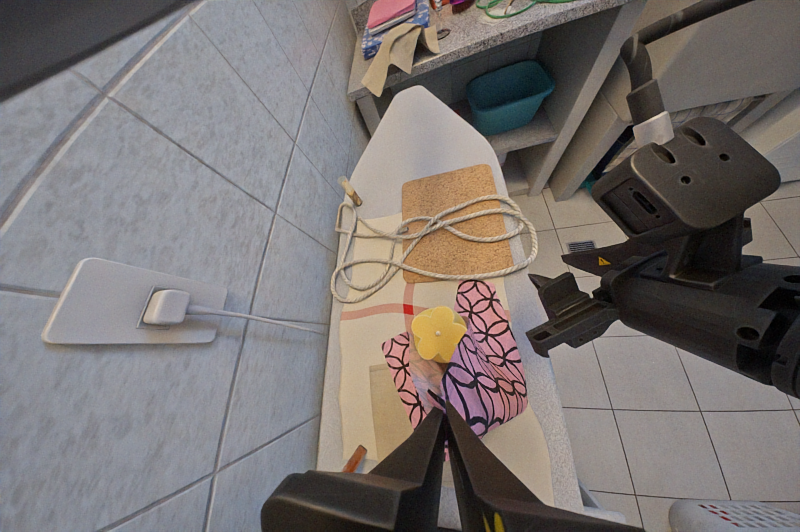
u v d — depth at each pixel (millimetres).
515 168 1252
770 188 66
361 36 793
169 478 174
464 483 55
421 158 435
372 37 669
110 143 161
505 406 154
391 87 1045
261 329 291
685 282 89
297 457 323
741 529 468
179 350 197
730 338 73
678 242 84
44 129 127
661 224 81
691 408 710
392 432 268
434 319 212
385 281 349
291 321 349
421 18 610
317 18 530
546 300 144
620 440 748
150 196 186
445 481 229
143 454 160
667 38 481
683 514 589
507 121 877
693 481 643
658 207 79
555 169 1109
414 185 409
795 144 623
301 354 362
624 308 116
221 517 207
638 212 87
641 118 78
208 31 247
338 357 338
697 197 72
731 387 689
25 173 119
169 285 190
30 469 106
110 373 150
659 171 76
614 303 120
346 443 285
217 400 224
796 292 62
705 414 691
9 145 112
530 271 1075
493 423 134
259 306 292
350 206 441
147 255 181
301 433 339
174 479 177
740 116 655
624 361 827
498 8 552
